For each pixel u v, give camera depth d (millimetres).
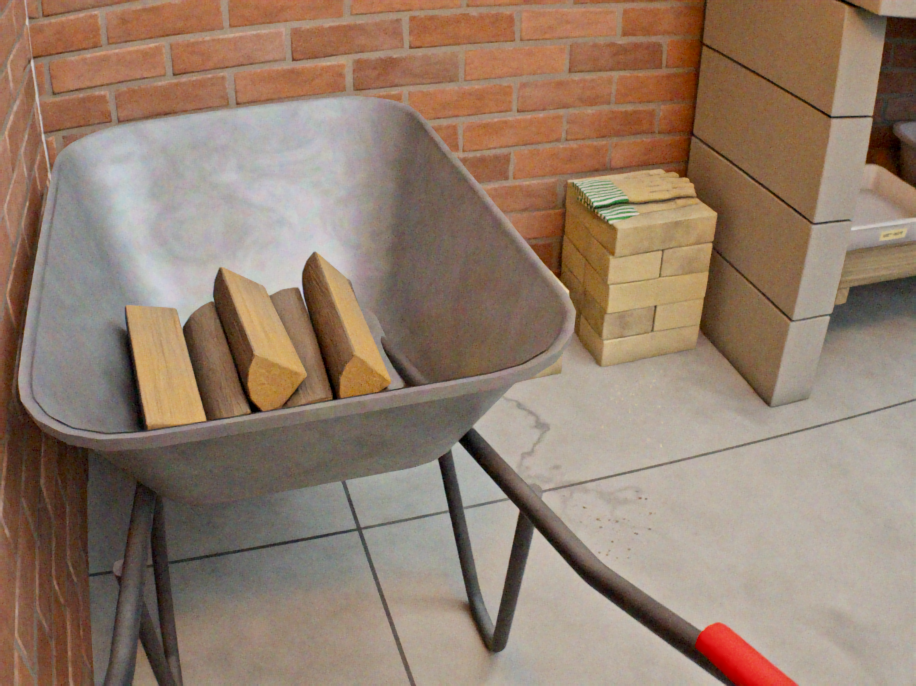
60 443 1396
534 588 1432
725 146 1826
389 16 1711
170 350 1231
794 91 1565
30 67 1535
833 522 1537
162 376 1175
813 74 1501
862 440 1724
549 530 964
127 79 1621
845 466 1661
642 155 2034
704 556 1482
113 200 1461
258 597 1409
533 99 1887
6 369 1080
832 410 1806
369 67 1752
